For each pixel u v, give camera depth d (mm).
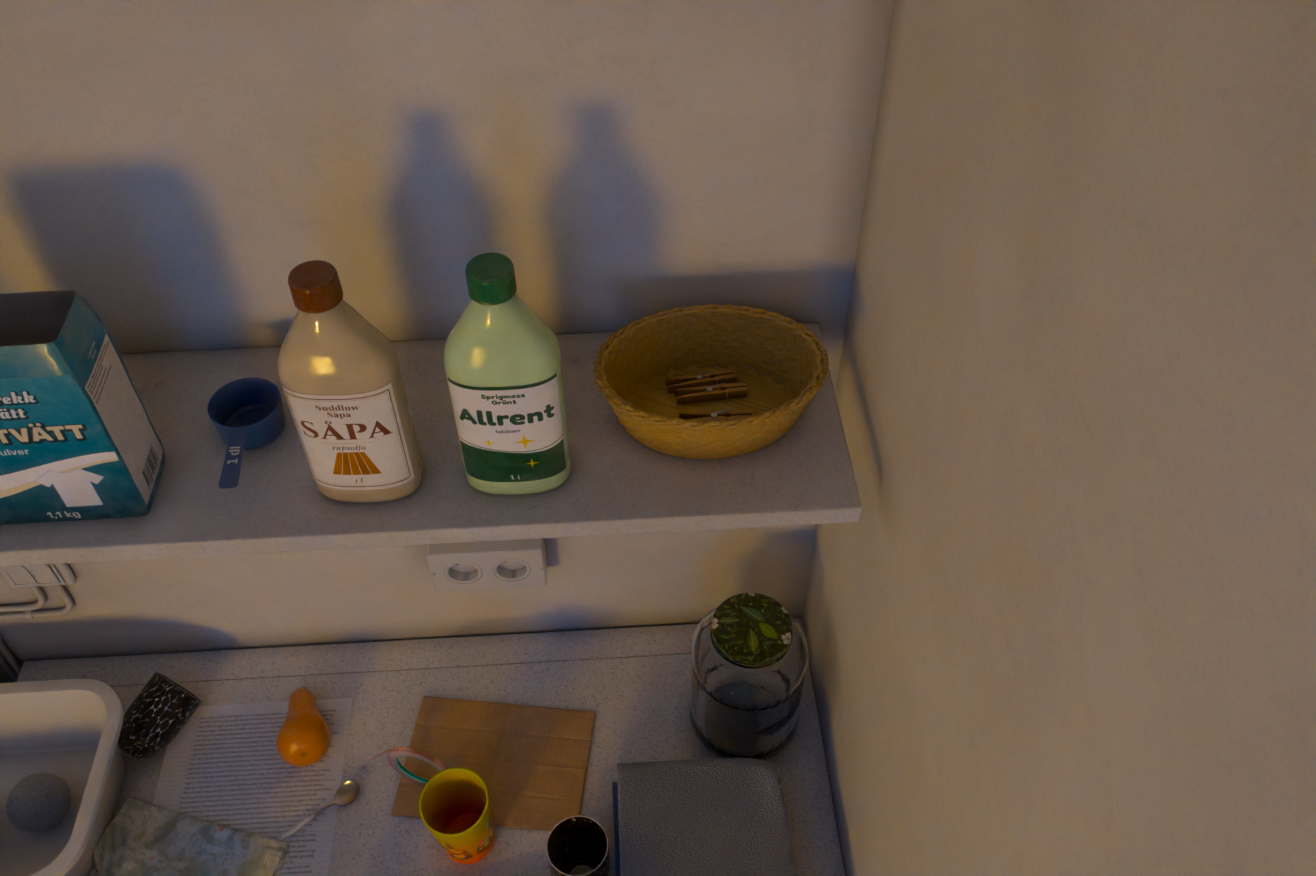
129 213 1089
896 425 1043
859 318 1179
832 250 1175
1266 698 457
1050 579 683
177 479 1093
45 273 1133
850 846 1369
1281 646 444
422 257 1148
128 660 1611
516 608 1602
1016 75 699
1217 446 485
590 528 1063
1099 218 591
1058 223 645
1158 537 542
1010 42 707
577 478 1092
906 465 1014
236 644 1623
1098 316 598
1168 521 532
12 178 1053
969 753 865
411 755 1418
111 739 1398
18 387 933
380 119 1033
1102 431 600
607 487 1084
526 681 1586
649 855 1324
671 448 1091
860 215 1145
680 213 1129
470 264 917
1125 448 573
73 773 1491
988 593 801
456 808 1430
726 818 1354
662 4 971
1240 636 474
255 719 1548
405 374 1190
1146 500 553
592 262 1166
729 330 1164
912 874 1064
